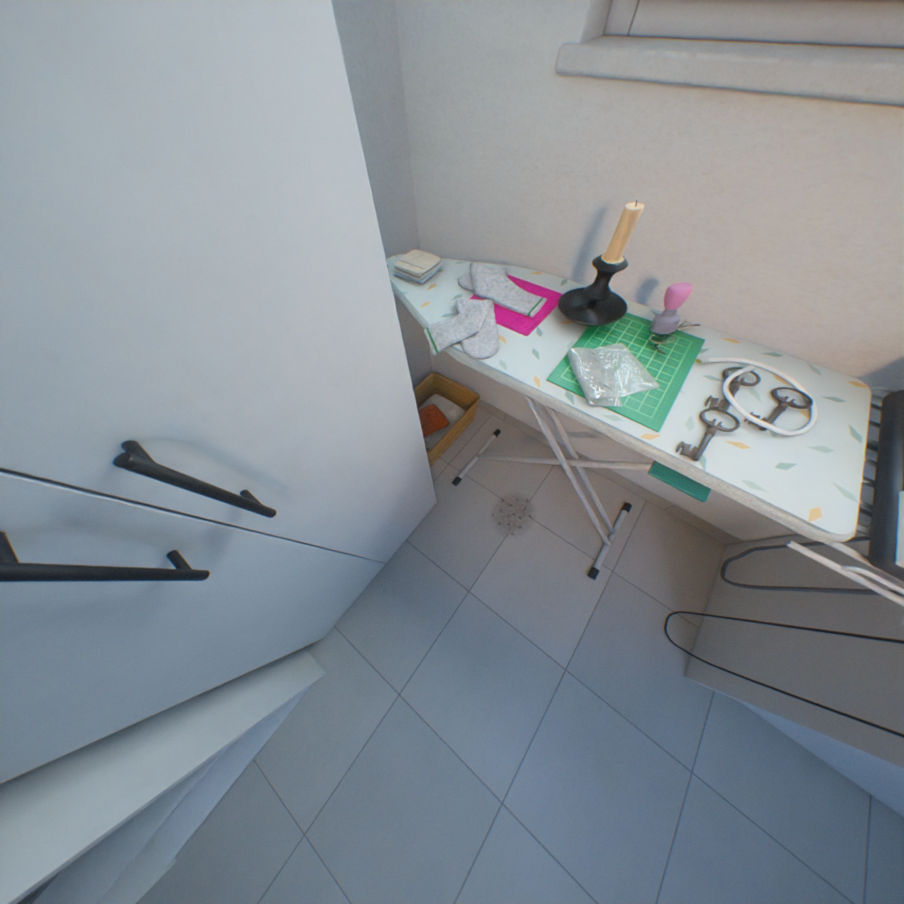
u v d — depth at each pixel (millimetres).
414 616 1096
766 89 401
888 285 474
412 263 697
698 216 546
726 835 805
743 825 813
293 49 164
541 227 725
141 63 130
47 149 124
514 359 560
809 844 793
